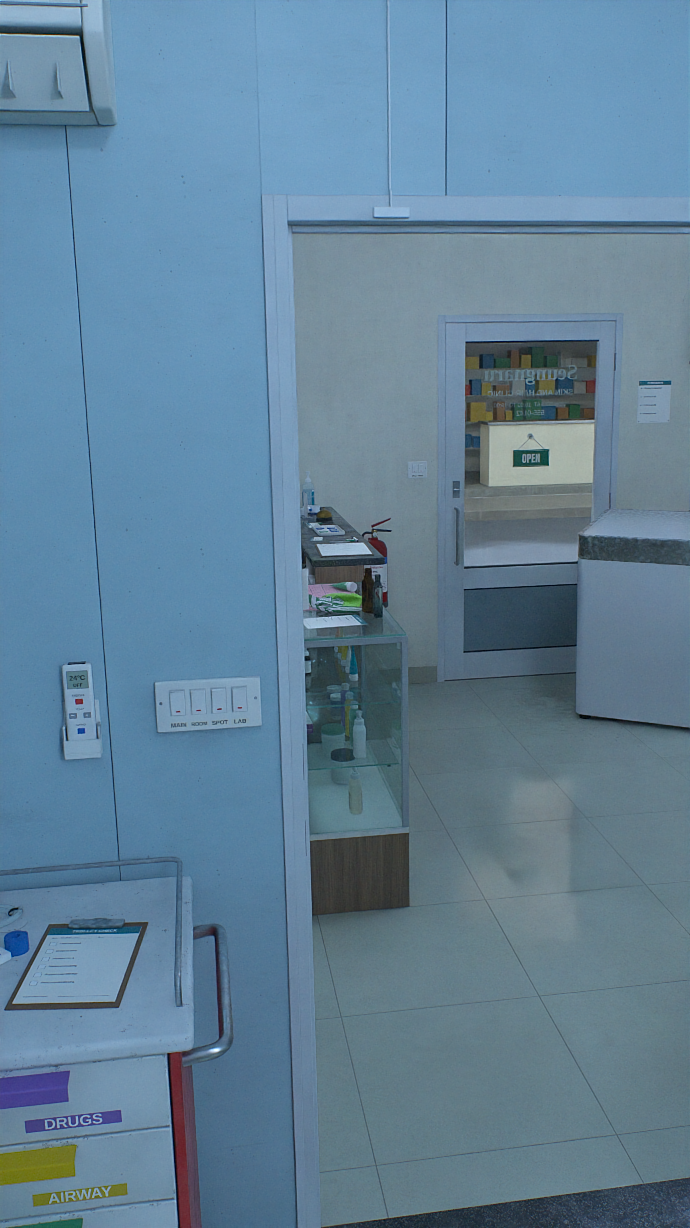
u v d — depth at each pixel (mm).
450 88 1720
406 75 1706
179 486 1795
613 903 3723
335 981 3279
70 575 1800
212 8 1642
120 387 1745
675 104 1780
